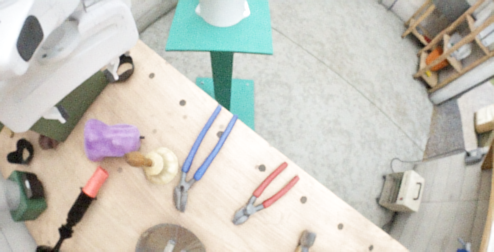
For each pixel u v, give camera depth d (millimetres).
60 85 163
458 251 340
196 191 389
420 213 1047
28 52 82
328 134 1441
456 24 1321
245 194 398
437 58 1446
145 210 360
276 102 1479
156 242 331
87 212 335
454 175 939
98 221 333
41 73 135
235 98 1439
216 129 438
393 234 1154
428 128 1602
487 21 829
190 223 365
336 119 1493
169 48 551
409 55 1927
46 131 310
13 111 118
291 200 404
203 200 384
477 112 1771
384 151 1450
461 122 1728
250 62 1574
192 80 1463
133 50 484
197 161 410
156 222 355
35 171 337
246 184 406
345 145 1427
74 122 385
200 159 412
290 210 396
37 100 142
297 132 1418
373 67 1745
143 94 445
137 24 1475
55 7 96
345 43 1798
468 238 581
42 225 297
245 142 436
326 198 412
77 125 396
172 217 364
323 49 1724
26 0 71
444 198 919
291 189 412
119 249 321
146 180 382
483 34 948
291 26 1774
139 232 342
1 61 63
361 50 1801
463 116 1772
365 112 1551
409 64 1869
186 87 464
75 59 165
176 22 588
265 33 609
